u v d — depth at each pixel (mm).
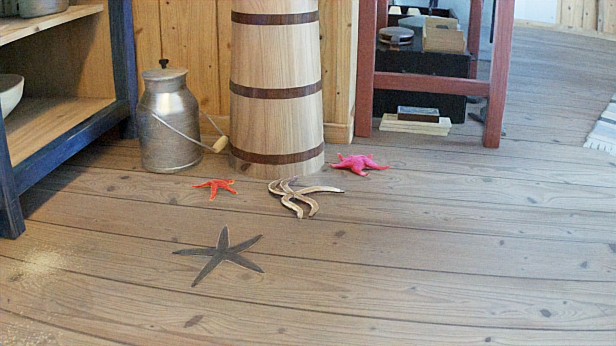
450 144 1459
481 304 825
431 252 968
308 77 1190
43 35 1400
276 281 887
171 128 1208
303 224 1060
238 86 1197
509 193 1187
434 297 846
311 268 923
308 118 1223
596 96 1993
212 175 1262
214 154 1377
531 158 1378
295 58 1154
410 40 1646
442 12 2451
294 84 1173
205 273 894
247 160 1240
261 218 1080
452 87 1399
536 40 3119
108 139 1475
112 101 1407
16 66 1458
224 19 1378
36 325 748
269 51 1136
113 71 1392
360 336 763
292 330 775
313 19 1155
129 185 1208
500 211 1109
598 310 788
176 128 1230
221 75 1444
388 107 1633
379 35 1765
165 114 1208
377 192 1189
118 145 1433
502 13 1286
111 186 1201
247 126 1212
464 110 1591
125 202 1131
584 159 1379
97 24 1358
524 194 1182
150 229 1031
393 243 997
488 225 1056
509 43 1314
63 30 1383
